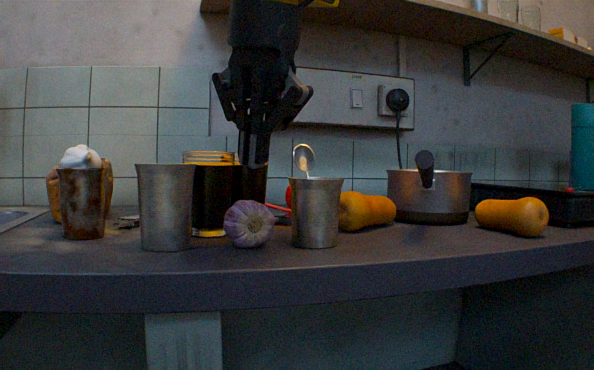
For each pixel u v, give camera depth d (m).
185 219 0.455
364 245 0.508
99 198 0.496
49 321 0.840
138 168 0.440
